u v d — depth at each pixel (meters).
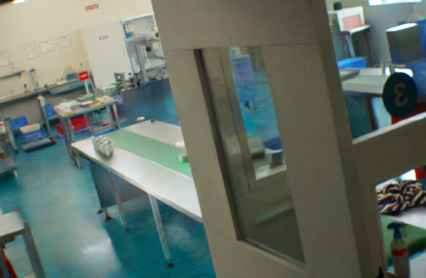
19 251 6.506
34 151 11.810
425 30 8.491
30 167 10.491
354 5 12.326
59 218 7.339
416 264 2.678
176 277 5.075
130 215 6.872
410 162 2.701
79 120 12.947
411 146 2.695
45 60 14.618
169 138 6.216
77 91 14.976
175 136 6.241
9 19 14.206
